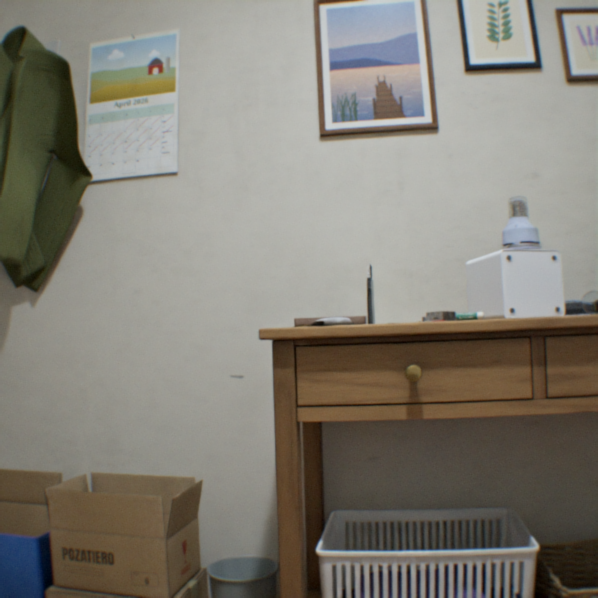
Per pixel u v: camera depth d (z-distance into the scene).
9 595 1.398
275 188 1.548
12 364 1.640
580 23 1.437
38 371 1.625
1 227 1.371
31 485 1.587
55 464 1.598
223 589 1.304
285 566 1.088
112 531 1.295
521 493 1.395
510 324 1.034
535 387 1.043
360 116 1.517
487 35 1.477
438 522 1.423
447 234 1.468
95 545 1.302
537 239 1.319
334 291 1.505
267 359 1.520
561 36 1.437
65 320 1.621
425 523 1.355
